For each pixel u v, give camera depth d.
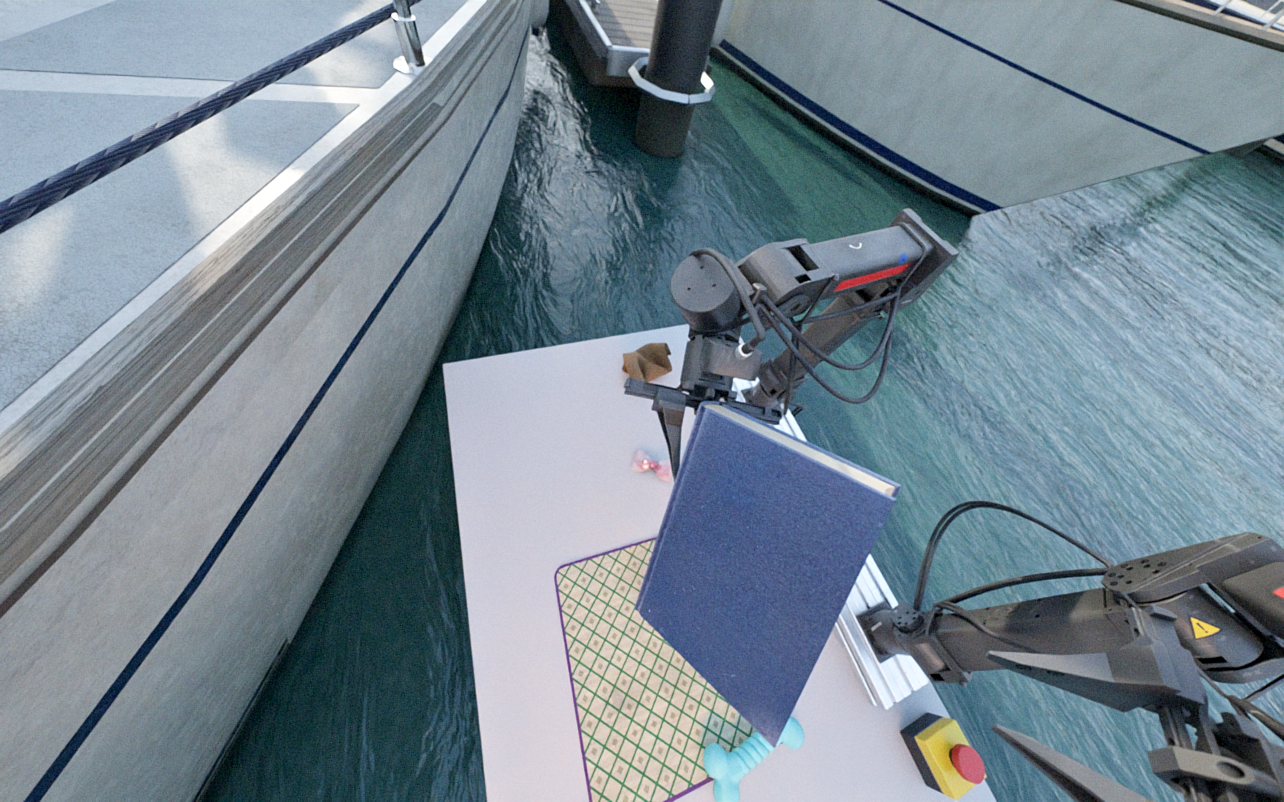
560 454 0.744
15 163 0.439
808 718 0.598
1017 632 0.443
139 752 0.514
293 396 0.543
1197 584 0.342
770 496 0.302
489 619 0.589
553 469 0.727
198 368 0.372
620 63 2.856
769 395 0.740
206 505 0.442
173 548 0.414
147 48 0.613
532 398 0.795
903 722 0.618
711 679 0.340
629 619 0.621
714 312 0.343
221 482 0.454
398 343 0.914
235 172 0.493
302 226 0.460
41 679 0.324
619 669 0.584
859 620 0.643
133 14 0.662
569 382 0.831
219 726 0.749
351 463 0.898
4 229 0.326
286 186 0.496
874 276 0.447
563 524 0.679
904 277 0.501
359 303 0.641
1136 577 0.376
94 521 0.314
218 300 0.379
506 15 1.013
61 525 0.299
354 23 0.628
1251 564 0.332
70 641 0.337
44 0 0.637
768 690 0.307
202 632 0.540
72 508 0.300
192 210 0.446
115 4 0.670
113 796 0.499
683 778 0.534
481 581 0.613
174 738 0.591
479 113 0.962
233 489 0.482
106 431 0.311
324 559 1.047
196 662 0.559
